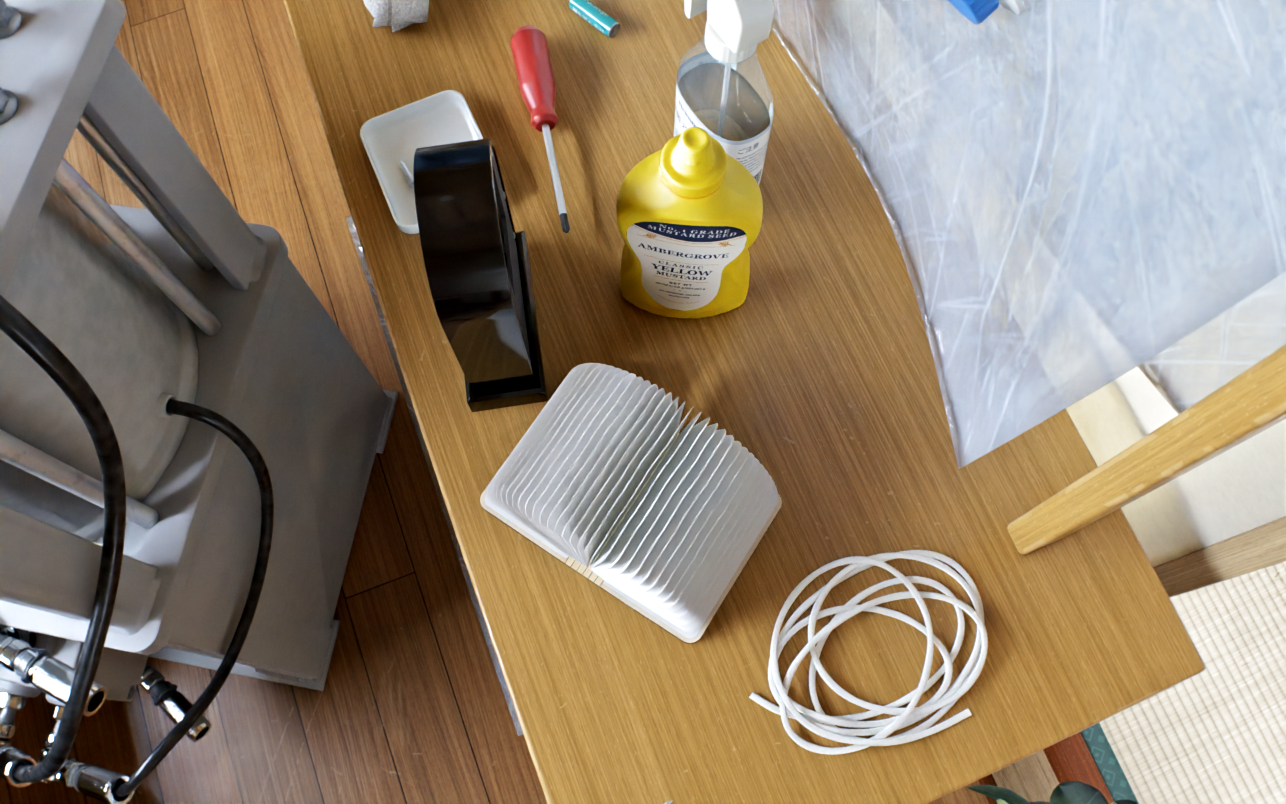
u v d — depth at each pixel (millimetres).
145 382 849
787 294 733
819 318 726
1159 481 480
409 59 811
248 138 1617
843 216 756
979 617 641
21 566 679
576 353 717
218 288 971
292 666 1203
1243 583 1348
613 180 768
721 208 588
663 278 672
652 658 642
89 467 813
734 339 720
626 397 627
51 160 624
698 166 563
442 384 710
